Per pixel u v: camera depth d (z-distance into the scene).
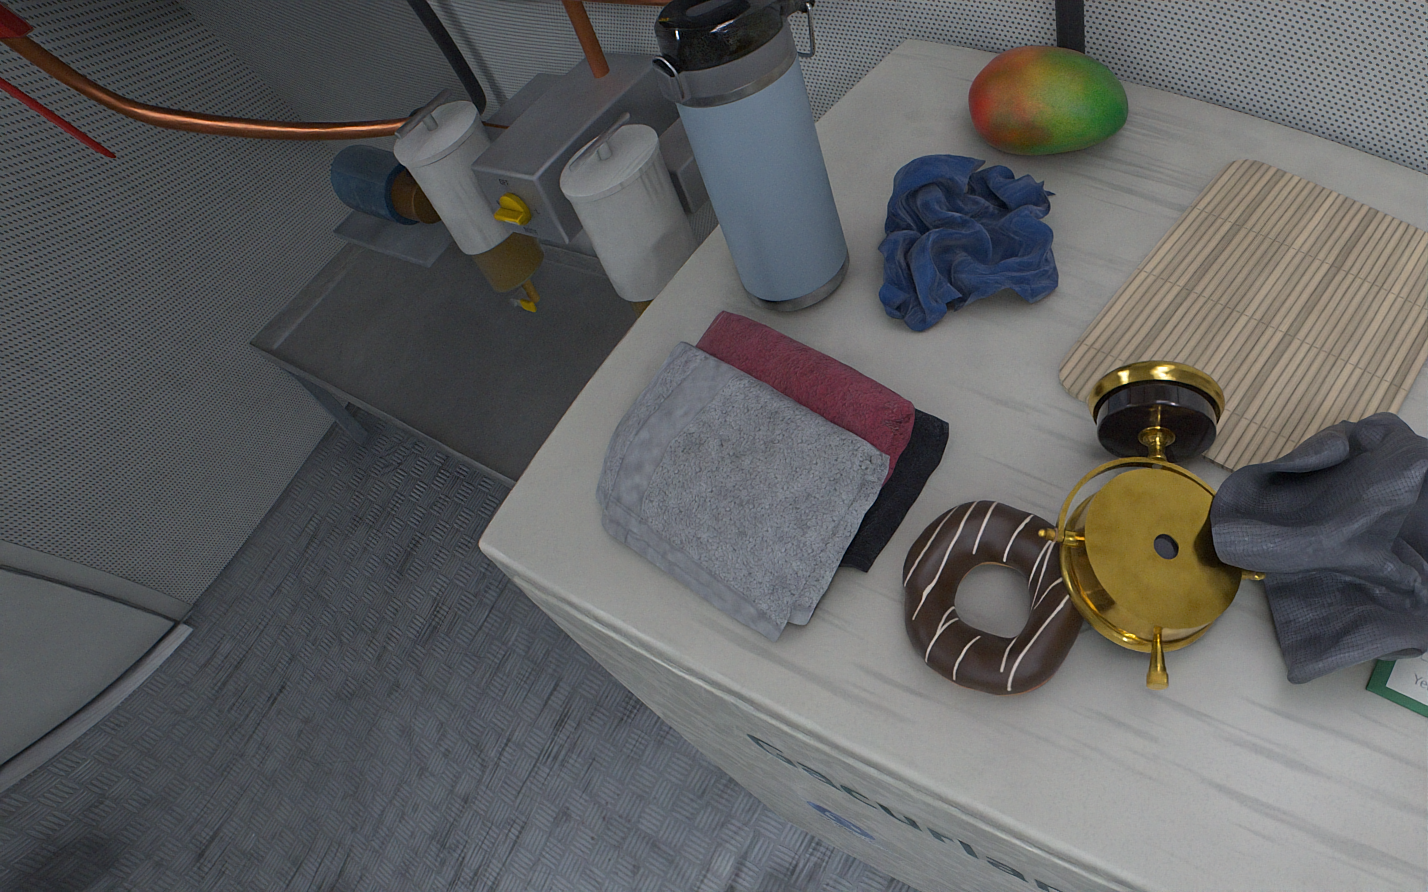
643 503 0.579
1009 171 0.698
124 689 1.471
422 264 1.283
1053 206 0.714
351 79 1.231
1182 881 0.526
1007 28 0.796
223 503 1.539
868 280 0.685
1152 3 0.717
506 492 1.643
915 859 0.905
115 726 1.444
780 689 0.565
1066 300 0.677
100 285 1.288
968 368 0.653
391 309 1.459
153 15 1.253
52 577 1.361
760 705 0.566
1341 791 0.546
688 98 0.480
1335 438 0.562
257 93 1.354
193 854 1.350
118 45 1.237
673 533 0.574
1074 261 0.691
